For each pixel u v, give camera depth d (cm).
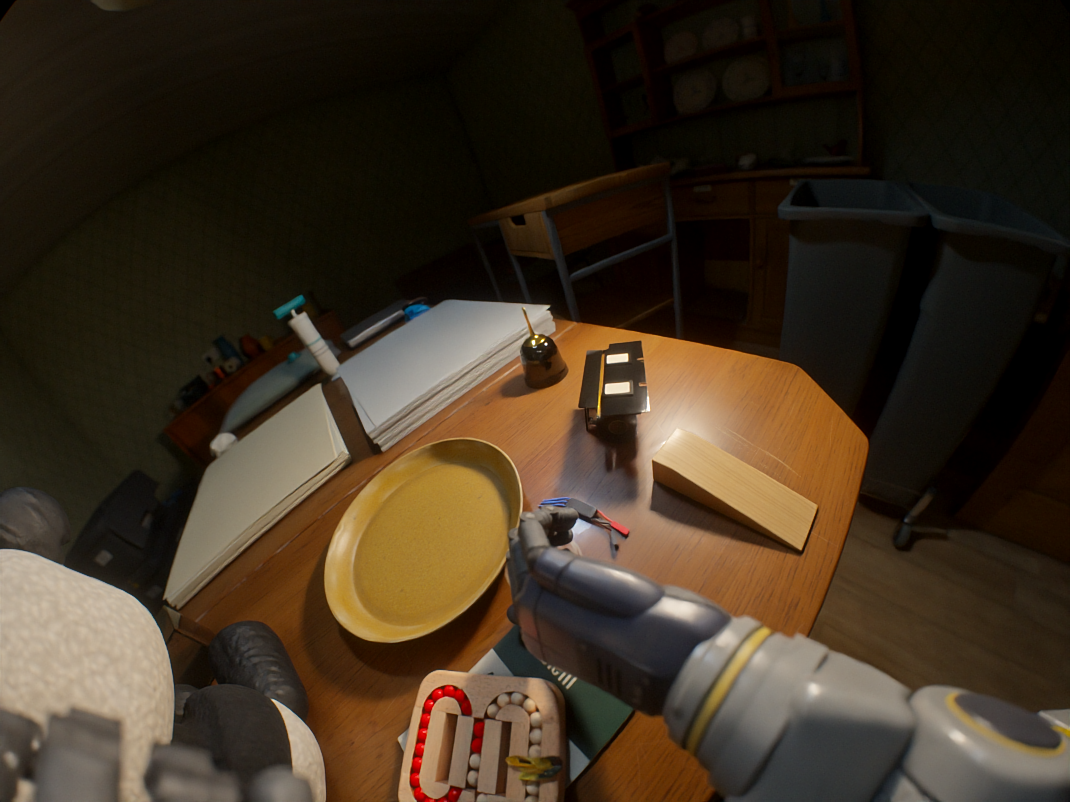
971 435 70.8
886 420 56.8
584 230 91.4
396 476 39.6
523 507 31.7
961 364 37.4
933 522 61.8
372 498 37.6
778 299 130.8
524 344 45.9
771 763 5.6
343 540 32.9
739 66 99.9
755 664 8.0
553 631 13.4
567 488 31.9
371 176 224.6
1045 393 28.6
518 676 19.4
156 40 44.7
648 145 161.1
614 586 12.4
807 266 51.9
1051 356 49.0
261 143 163.4
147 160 107.3
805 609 16.7
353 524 34.8
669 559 23.1
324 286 232.8
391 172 233.3
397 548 31.4
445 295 293.1
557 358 46.4
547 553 14.6
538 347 44.8
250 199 174.5
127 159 92.1
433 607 25.2
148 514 117.9
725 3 82.1
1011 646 28.2
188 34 54.1
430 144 243.6
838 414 26.8
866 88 71.4
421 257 278.0
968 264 29.1
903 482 59.1
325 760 16.5
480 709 16.9
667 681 9.7
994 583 40.7
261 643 20.7
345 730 18.4
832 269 48.3
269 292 206.6
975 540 51.0
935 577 52.2
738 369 37.1
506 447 39.7
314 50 117.1
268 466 52.5
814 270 51.2
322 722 19.0
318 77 146.1
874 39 55.1
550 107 187.7
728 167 136.2
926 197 46.9
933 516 62.8
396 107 212.6
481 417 46.7
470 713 16.9
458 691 18.0
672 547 23.8
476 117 237.4
